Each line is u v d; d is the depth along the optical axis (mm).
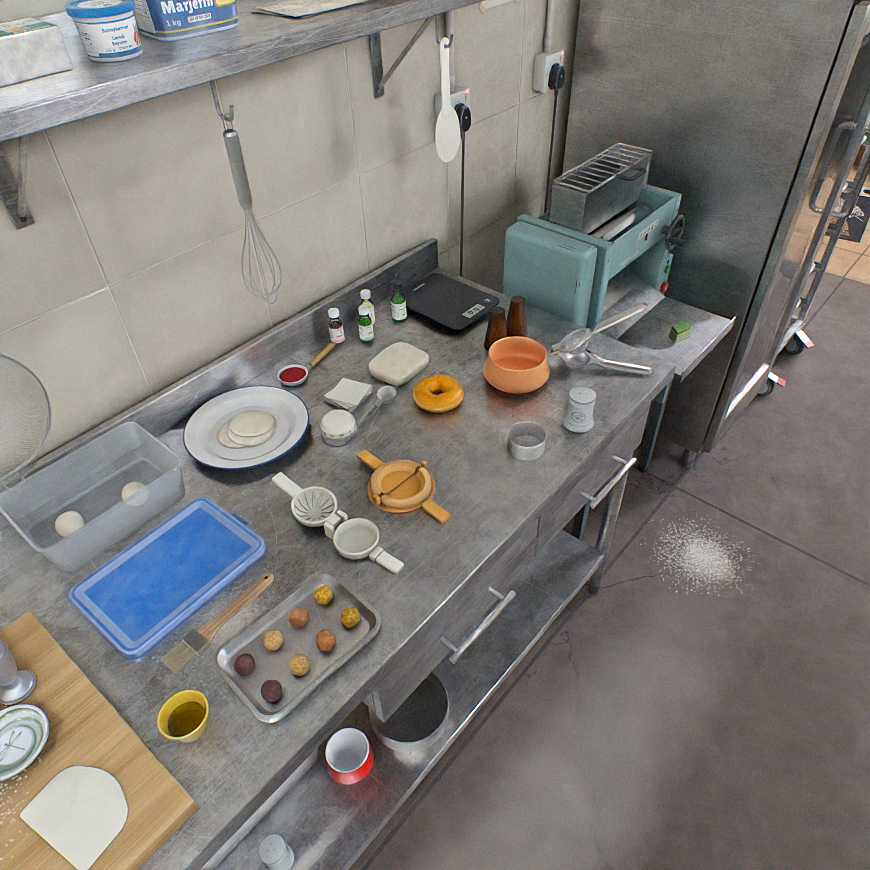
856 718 1734
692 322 1792
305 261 1469
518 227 1618
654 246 1832
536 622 1714
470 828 1572
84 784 827
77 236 1079
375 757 1482
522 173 1955
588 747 1699
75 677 932
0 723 873
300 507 1162
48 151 995
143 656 983
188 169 1172
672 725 1733
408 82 1469
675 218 1690
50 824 795
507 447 1281
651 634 1923
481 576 1111
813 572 2061
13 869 764
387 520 1158
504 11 1602
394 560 1082
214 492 1217
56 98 752
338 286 1581
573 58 1898
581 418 1280
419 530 1140
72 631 1017
